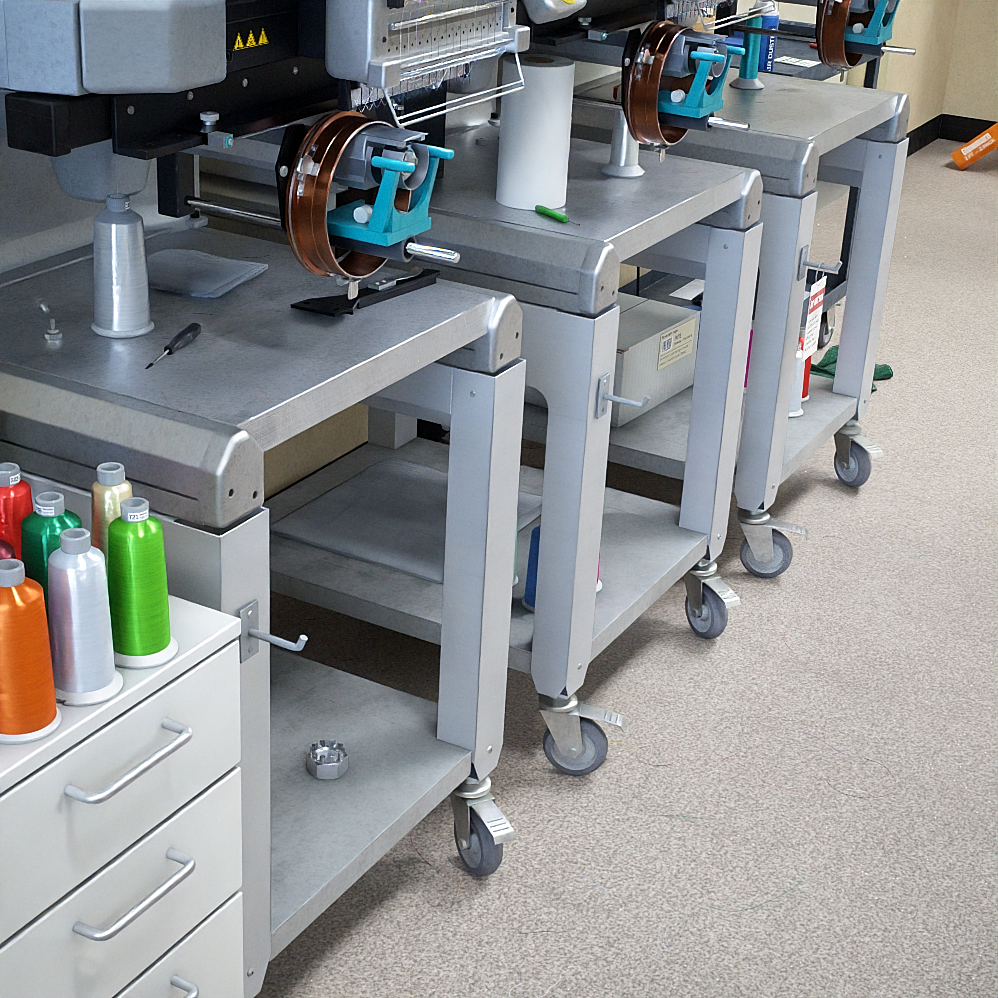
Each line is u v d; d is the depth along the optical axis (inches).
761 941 90.86
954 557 134.58
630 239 94.16
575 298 91.33
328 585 107.09
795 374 136.03
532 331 93.03
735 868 96.54
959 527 139.74
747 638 120.92
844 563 132.61
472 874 94.81
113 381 69.31
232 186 100.43
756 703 112.95
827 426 136.23
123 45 59.60
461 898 92.85
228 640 64.01
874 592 128.40
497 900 92.85
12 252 81.47
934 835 100.43
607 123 121.99
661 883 94.95
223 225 101.19
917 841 99.80
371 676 113.55
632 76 94.82
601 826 99.53
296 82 71.37
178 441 65.60
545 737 103.34
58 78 59.63
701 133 119.11
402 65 65.51
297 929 78.70
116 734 59.27
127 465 66.64
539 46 99.46
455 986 86.43
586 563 98.26
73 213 84.71
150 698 60.64
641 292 172.46
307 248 70.25
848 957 90.04
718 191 104.17
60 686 58.38
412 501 118.65
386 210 69.13
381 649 116.86
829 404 140.32
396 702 94.94
